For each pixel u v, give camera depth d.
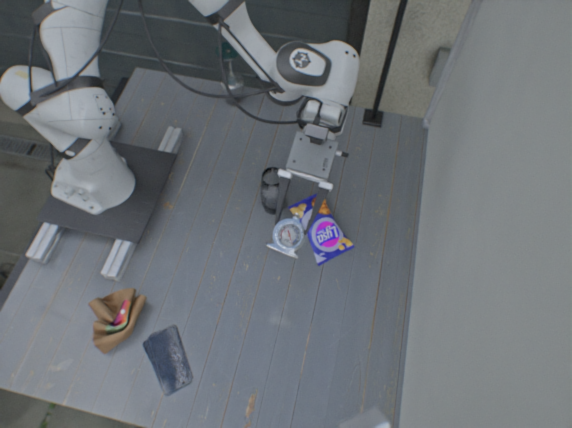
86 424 1.806
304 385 1.048
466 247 0.786
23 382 1.052
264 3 1.732
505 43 0.806
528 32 0.700
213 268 1.191
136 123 1.434
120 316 1.071
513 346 0.530
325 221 1.213
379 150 1.382
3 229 2.236
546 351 0.456
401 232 1.244
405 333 1.108
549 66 0.594
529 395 0.471
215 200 1.294
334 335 1.105
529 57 0.673
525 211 0.575
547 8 0.643
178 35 1.966
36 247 1.178
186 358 1.078
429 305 0.957
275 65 0.895
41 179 2.382
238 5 0.893
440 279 0.913
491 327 0.606
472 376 0.637
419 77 1.652
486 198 0.735
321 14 1.718
